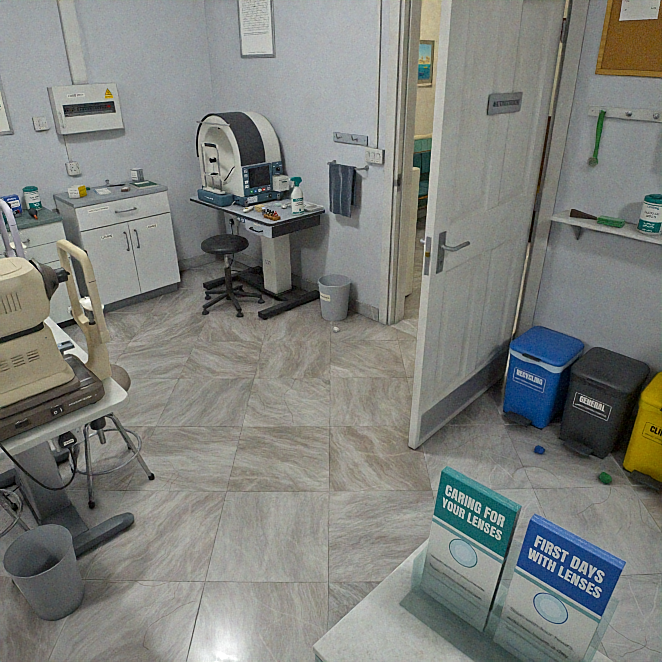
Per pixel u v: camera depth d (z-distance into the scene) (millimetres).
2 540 2015
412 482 2309
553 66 2266
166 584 1853
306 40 3324
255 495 2245
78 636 1670
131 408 2808
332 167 3426
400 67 2887
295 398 2888
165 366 3194
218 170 3651
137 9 3633
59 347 1723
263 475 2354
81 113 3548
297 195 3446
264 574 1894
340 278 3777
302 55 3395
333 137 3428
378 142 3184
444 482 623
